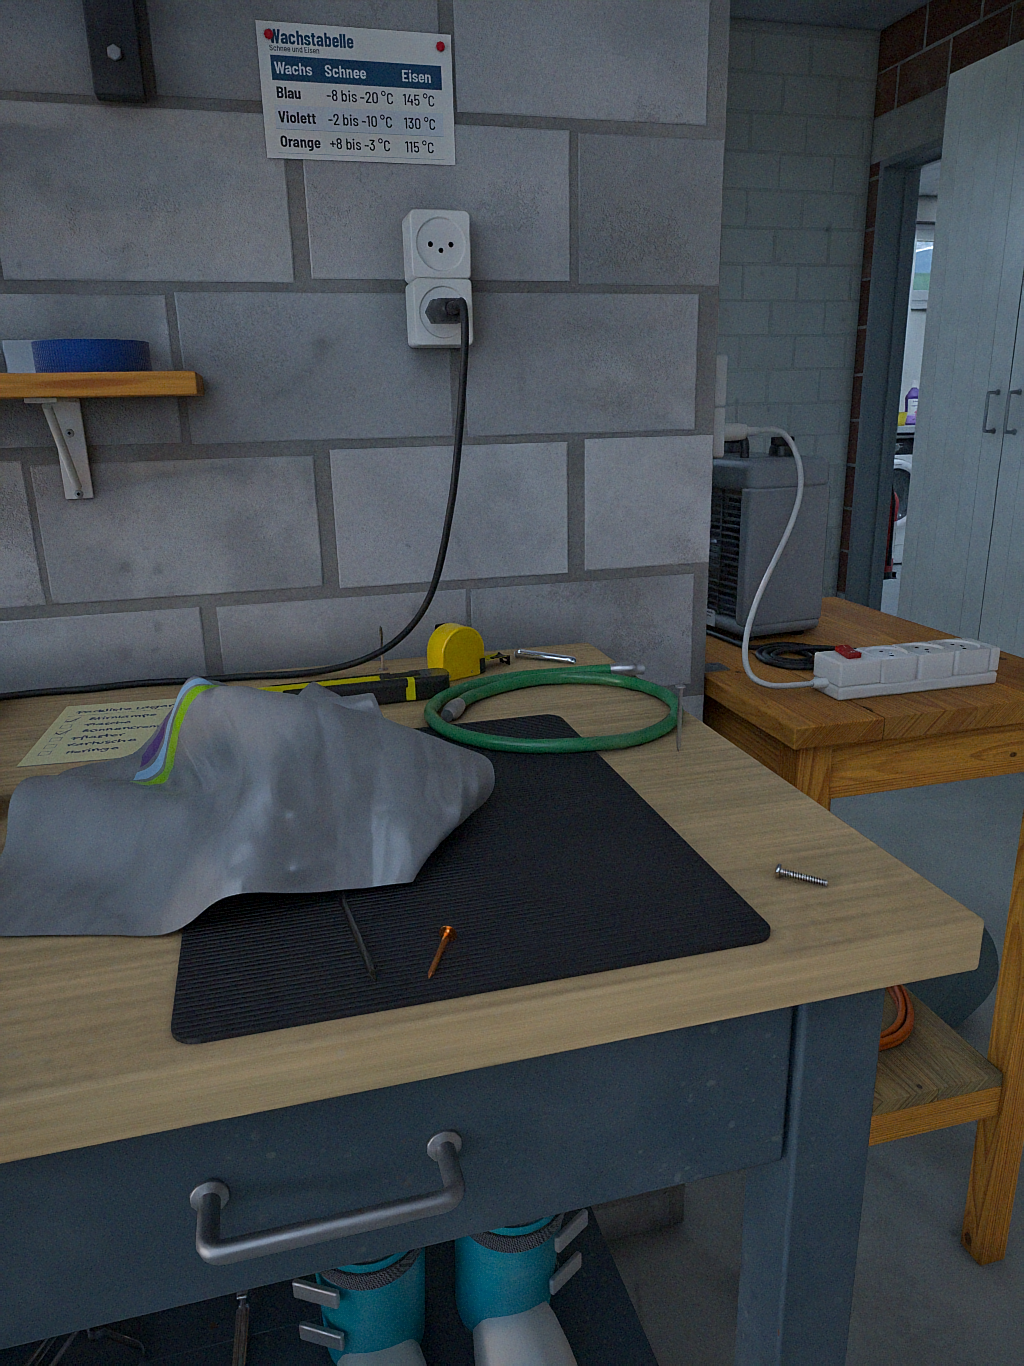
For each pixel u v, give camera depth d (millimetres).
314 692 675
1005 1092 1177
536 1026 418
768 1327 575
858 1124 531
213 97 817
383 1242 471
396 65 846
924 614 3174
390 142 861
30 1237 419
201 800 547
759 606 1226
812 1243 548
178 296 852
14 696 863
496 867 530
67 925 480
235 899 501
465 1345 935
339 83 838
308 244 869
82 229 818
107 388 741
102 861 533
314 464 923
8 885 522
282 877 473
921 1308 1200
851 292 4219
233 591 935
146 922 481
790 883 511
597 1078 478
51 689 872
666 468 1018
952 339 2928
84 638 910
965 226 2832
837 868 526
